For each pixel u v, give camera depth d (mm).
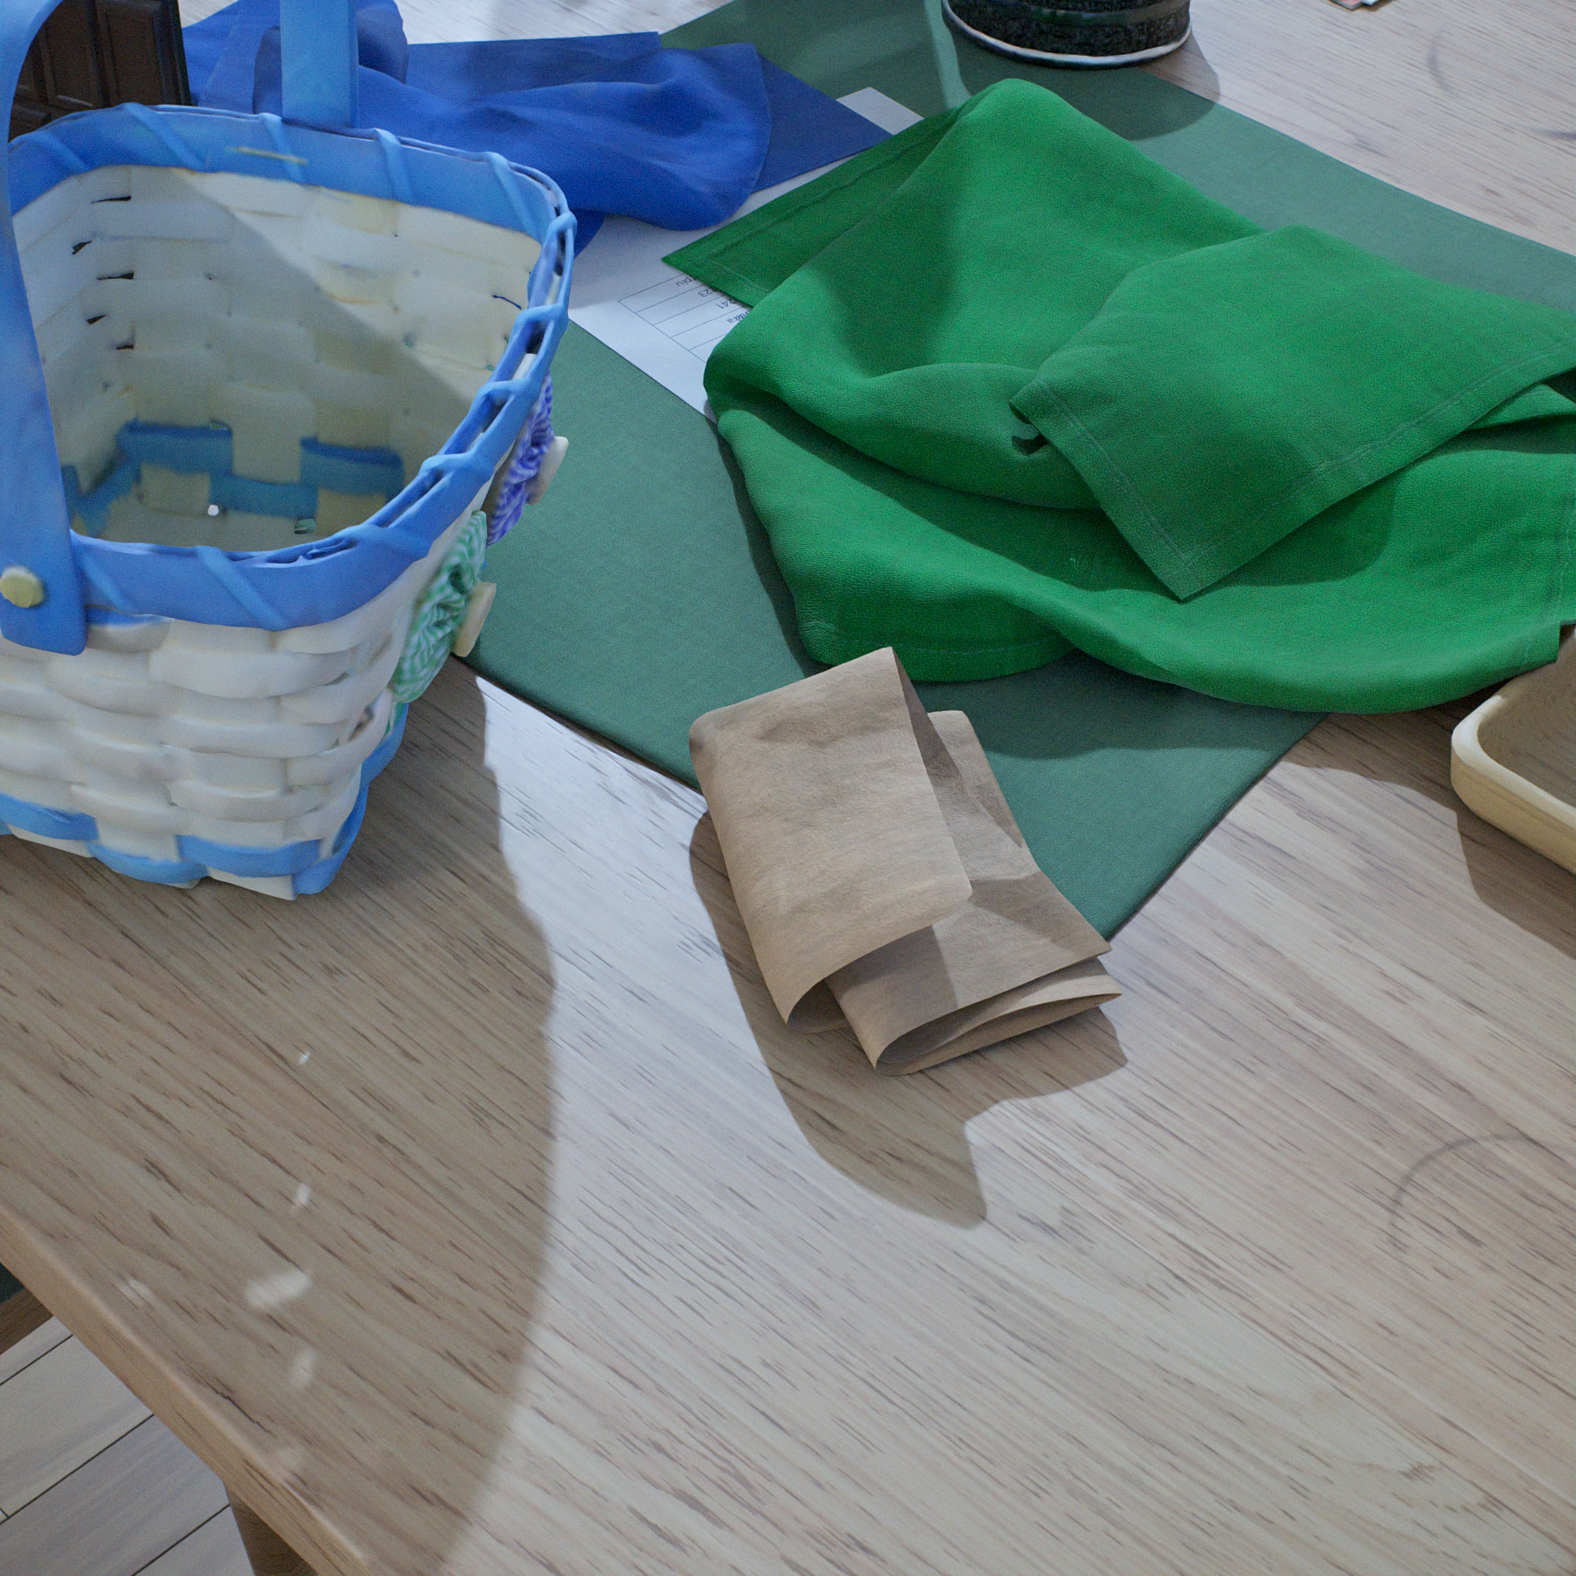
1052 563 758
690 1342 569
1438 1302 582
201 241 718
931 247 861
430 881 664
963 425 770
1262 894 671
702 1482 544
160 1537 1369
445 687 715
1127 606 745
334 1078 617
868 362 818
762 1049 629
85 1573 1351
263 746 601
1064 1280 584
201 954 643
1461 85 977
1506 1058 634
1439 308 815
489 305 706
